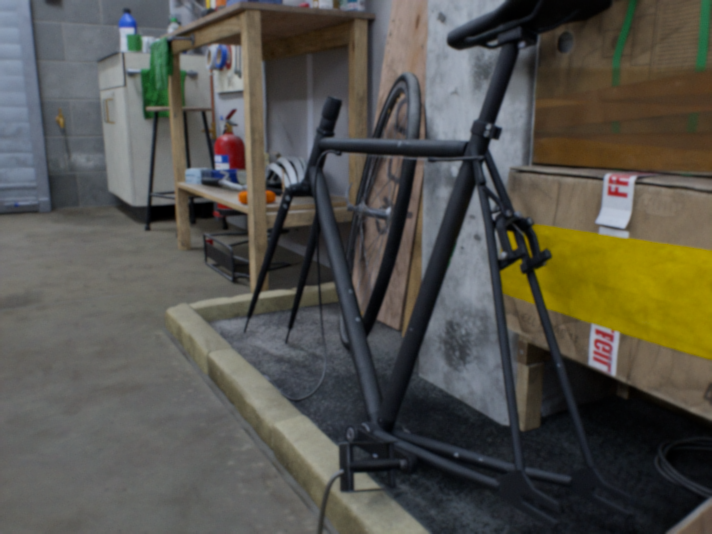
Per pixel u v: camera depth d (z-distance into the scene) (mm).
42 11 3811
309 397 1306
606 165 913
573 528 893
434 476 1021
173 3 4080
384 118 1690
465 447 1111
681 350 779
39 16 3809
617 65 879
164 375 1477
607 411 1247
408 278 1685
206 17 2096
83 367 1522
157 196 3228
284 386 1358
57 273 2421
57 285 2251
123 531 924
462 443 1124
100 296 2116
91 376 1470
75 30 3915
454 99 1209
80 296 2116
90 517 956
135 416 1276
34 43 3823
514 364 1169
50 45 3866
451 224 991
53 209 4050
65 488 1029
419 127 1272
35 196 3916
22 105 3801
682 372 783
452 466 861
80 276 2377
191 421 1256
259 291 1528
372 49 2076
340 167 2357
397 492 978
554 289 958
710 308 737
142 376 1471
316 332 1696
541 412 1221
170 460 1114
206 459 1117
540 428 1179
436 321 1339
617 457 1080
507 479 757
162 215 3821
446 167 1253
